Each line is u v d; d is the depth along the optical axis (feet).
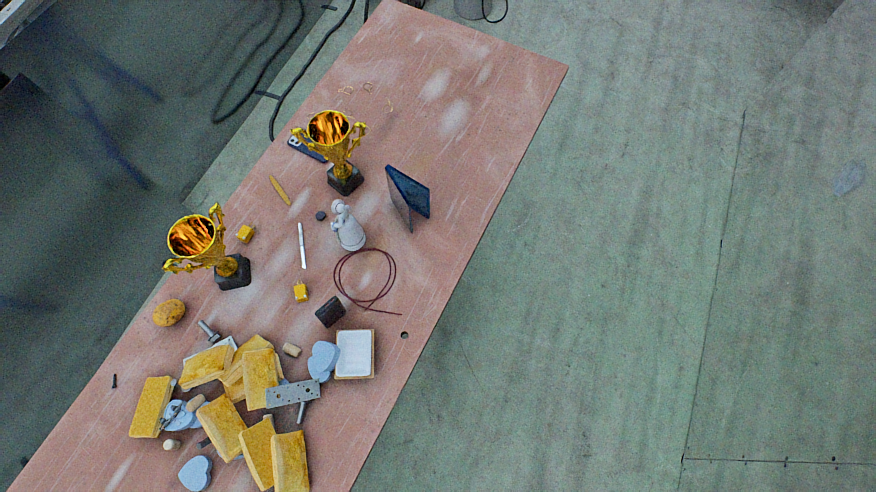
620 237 7.634
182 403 3.827
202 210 7.806
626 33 9.359
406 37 5.589
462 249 4.535
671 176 8.081
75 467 3.785
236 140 8.346
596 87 8.826
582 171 8.115
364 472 6.292
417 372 6.801
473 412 6.590
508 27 9.410
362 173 4.861
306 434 3.890
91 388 4.025
